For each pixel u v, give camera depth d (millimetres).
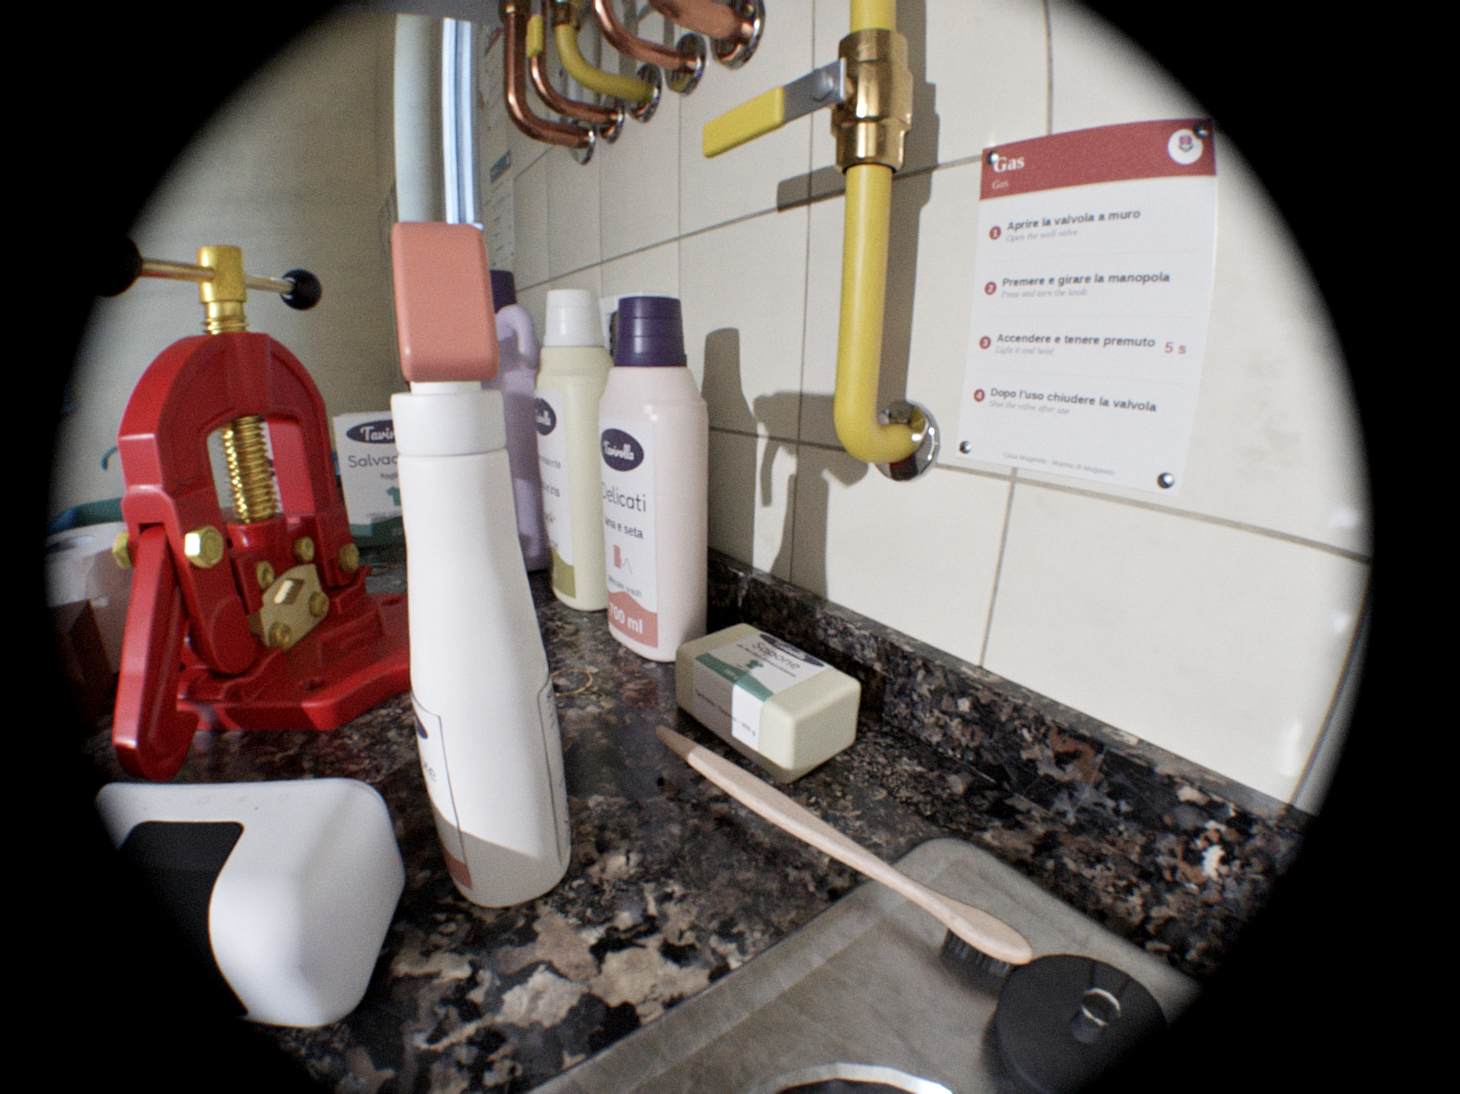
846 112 235
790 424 389
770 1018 172
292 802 177
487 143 813
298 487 400
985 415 274
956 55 244
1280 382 174
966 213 261
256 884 144
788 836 252
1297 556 179
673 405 346
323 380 1972
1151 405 213
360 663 354
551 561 500
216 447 1824
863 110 231
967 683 287
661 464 355
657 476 358
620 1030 169
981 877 224
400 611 431
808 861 238
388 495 641
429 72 1482
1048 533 259
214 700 282
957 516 297
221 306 304
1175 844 211
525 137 687
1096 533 241
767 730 283
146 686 243
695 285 449
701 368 462
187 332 1680
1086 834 244
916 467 308
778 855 242
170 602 265
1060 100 213
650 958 195
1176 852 210
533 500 547
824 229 335
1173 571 217
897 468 317
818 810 268
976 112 245
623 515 384
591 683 374
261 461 341
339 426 599
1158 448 214
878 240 255
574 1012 174
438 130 1548
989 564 286
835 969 188
